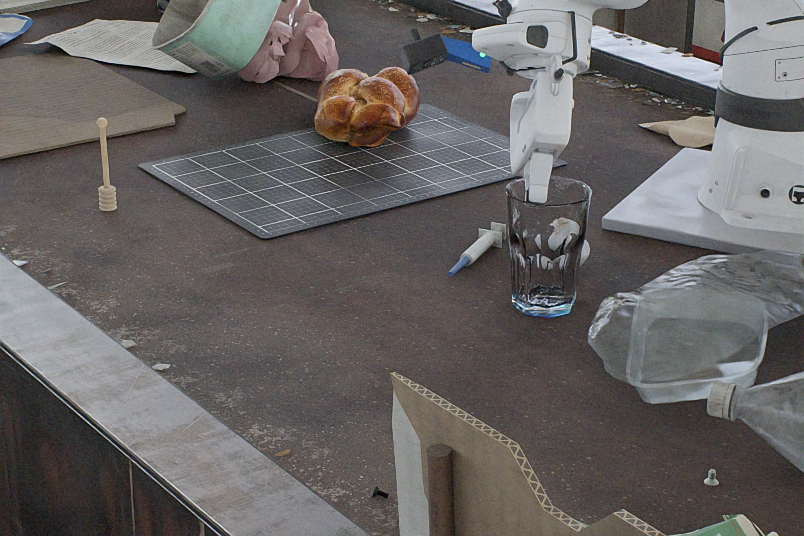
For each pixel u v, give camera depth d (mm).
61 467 1540
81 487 1512
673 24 4032
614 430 1523
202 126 2295
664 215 1968
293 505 1332
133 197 2047
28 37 2693
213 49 2399
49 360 1561
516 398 1578
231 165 2145
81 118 2305
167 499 1366
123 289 1797
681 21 4049
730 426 1532
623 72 2500
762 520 1385
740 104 1926
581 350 1672
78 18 2802
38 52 2615
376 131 2197
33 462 1596
